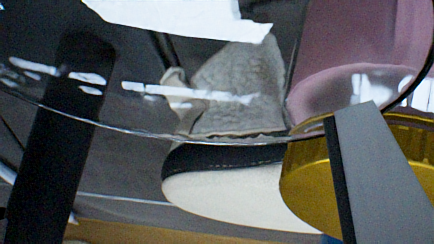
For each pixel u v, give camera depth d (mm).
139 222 855
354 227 149
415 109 442
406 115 405
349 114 171
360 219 149
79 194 831
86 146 592
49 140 579
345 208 154
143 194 808
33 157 575
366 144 163
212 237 1964
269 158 527
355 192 155
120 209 840
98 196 827
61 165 575
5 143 776
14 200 565
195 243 2004
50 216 561
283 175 428
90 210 853
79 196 833
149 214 837
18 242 174
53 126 583
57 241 563
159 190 796
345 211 153
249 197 543
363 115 169
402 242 143
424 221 145
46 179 568
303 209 446
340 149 164
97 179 800
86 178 802
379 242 144
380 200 151
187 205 565
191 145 545
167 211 826
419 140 402
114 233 2036
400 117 406
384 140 162
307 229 564
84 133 591
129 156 757
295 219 556
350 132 167
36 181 567
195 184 543
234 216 566
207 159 537
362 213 150
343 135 167
